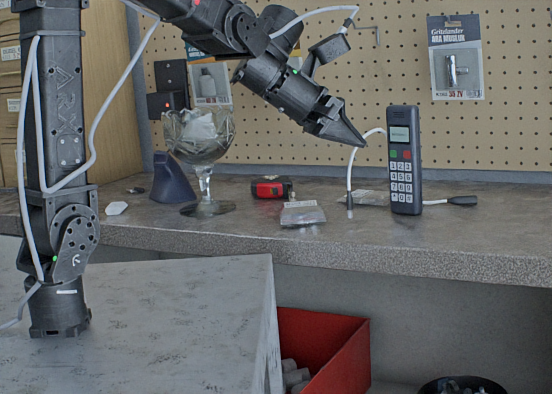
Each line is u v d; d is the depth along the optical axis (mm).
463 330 1204
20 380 571
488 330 1179
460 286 1186
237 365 577
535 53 1025
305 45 1218
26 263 678
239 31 786
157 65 1376
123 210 1127
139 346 629
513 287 1137
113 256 1383
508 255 753
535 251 754
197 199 1161
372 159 1211
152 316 699
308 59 878
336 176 1280
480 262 770
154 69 1383
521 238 805
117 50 1380
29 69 594
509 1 1023
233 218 1017
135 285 796
